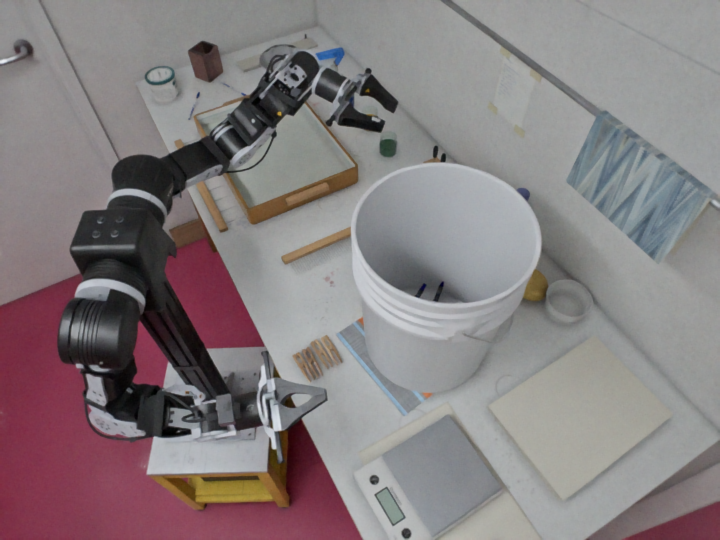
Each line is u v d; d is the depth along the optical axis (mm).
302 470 1777
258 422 806
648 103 838
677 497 1152
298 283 1209
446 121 1408
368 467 938
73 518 1694
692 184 690
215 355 1521
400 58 1487
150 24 1624
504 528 892
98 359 734
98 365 744
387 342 918
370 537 889
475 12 1122
